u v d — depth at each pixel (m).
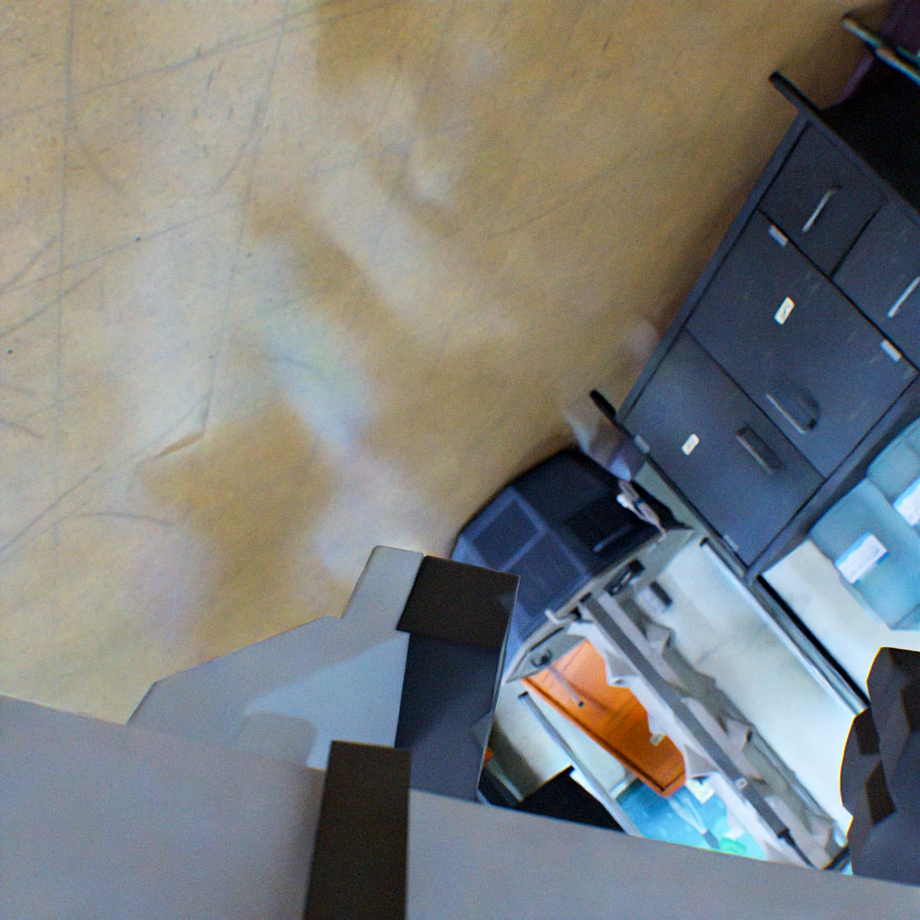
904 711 0.111
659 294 3.378
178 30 1.480
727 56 2.505
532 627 3.688
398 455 3.057
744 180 3.121
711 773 3.711
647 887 0.073
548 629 3.718
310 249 2.072
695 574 4.342
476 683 0.113
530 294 2.813
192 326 2.020
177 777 0.076
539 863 0.074
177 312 1.960
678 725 3.761
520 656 3.738
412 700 0.115
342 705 0.107
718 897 0.073
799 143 2.739
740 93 2.690
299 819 0.074
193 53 1.529
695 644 4.501
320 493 2.923
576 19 2.036
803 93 2.921
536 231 2.578
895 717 0.113
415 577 0.121
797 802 3.685
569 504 3.783
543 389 3.368
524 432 3.546
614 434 4.176
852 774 0.124
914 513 3.057
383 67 1.808
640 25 2.184
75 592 2.487
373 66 1.790
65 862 0.068
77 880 0.067
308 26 1.630
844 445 3.007
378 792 0.076
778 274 2.945
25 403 1.877
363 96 1.833
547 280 2.813
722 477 3.382
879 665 0.123
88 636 2.693
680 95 2.509
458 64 1.924
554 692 4.988
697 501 3.498
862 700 3.311
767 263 2.956
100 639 2.747
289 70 1.677
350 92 1.805
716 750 3.362
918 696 0.113
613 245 2.902
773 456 3.202
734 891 0.074
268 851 0.072
